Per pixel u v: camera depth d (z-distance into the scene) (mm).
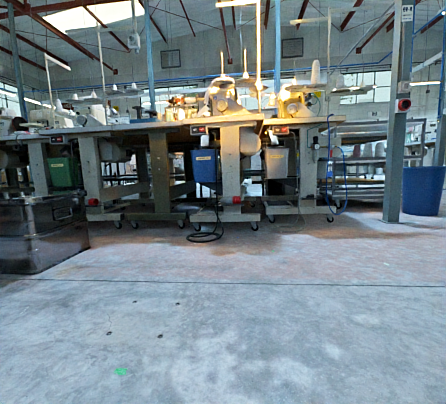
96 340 653
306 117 1717
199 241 1488
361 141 3241
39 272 1111
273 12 7822
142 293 896
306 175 1826
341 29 8261
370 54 8332
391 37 8191
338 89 1653
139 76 9301
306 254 1227
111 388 507
